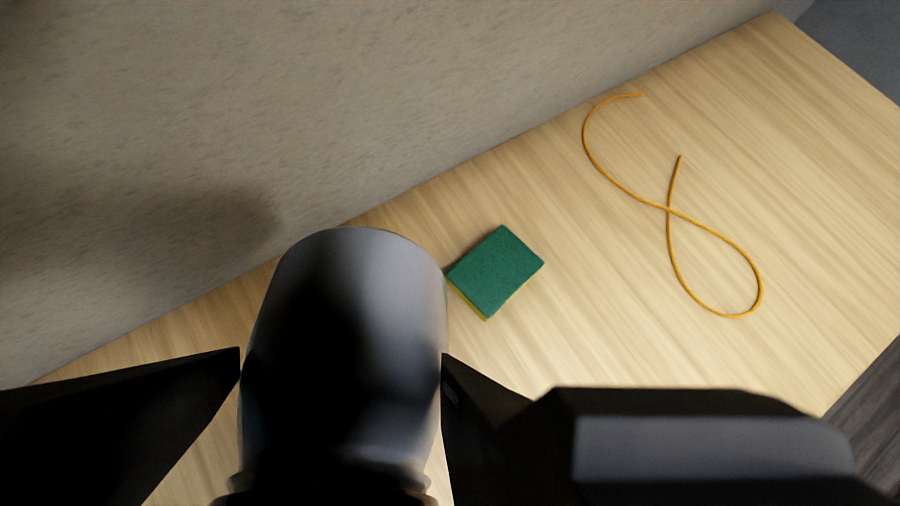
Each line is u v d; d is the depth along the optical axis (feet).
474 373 0.276
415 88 0.843
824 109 1.494
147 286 0.894
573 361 1.045
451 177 1.259
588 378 1.030
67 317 0.825
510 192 1.249
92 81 0.482
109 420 0.212
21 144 0.494
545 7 0.856
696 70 1.535
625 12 1.060
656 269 1.170
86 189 0.601
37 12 0.397
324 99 0.725
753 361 1.074
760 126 1.434
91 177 0.590
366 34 0.656
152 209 0.712
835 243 1.247
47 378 0.950
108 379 0.220
